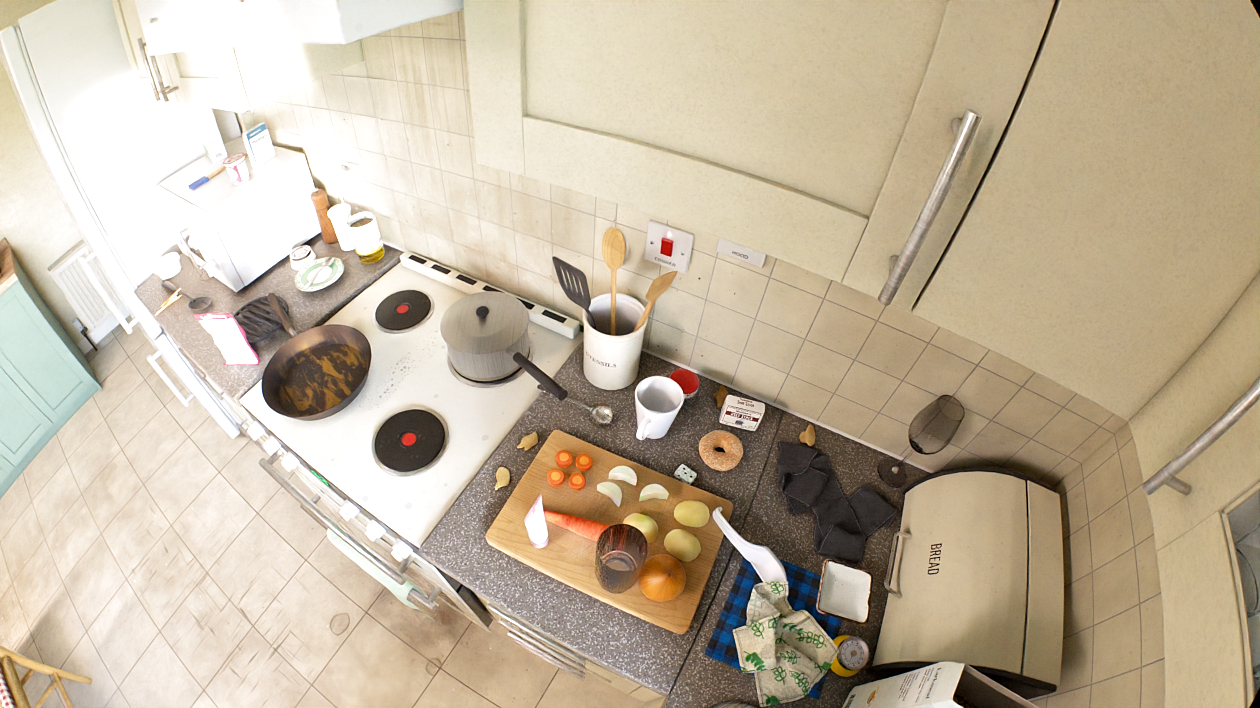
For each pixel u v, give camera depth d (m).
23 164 1.278
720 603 0.720
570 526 0.756
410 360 1.037
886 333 0.762
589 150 0.451
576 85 0.417
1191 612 0.168
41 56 0.574
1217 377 0.216
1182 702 0.135
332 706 1.178
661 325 1.011
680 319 0.975
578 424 0.942
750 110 0.362
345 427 0.904
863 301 0.748
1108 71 0.193
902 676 0.504
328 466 0.841
